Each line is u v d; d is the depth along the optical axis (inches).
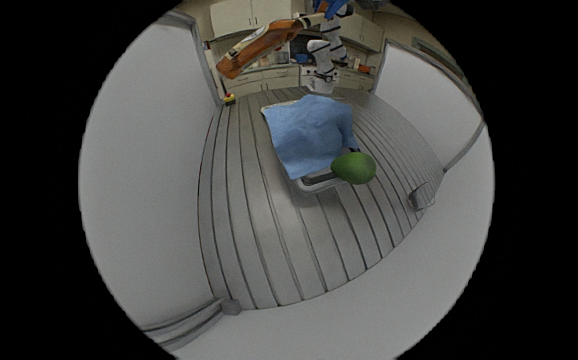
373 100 26.90
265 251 9.65
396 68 14.68
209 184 13.19
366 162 6.55
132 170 3.36
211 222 10.93
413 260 4.14
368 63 44.86
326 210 11.32
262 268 8.84
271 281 8.54
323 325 3.14
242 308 6.47
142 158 4.44
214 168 14.35
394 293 2.76
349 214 10.94
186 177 10.87
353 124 18.27
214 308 4.74
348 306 4.16
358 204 11.37
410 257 4.79
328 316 3.91
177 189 8.85
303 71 39.93
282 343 2.06
